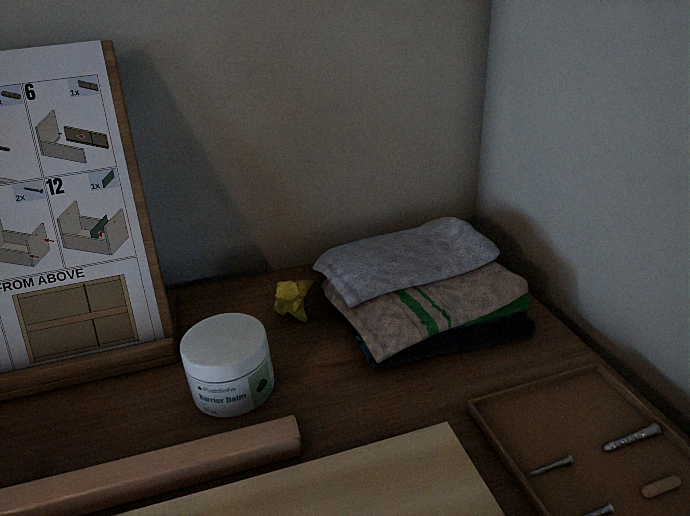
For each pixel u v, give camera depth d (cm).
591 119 46.2
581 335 53.6
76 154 46.0
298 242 65.1
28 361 46.9
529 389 43.0
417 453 36.8
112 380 47.4
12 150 44.6
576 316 53.8
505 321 49.5
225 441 37.6
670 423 39.5
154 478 35.4
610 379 43.1
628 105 41.7
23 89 44.2
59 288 46.9
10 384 44.8
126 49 48.8
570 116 48.8
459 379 45.3
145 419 42.9
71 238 46.7
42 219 45.9
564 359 46.7
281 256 65.3
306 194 62.2
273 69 53.9
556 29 48.2
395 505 33.3
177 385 46.4
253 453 37.1
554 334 49.9
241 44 51.8
